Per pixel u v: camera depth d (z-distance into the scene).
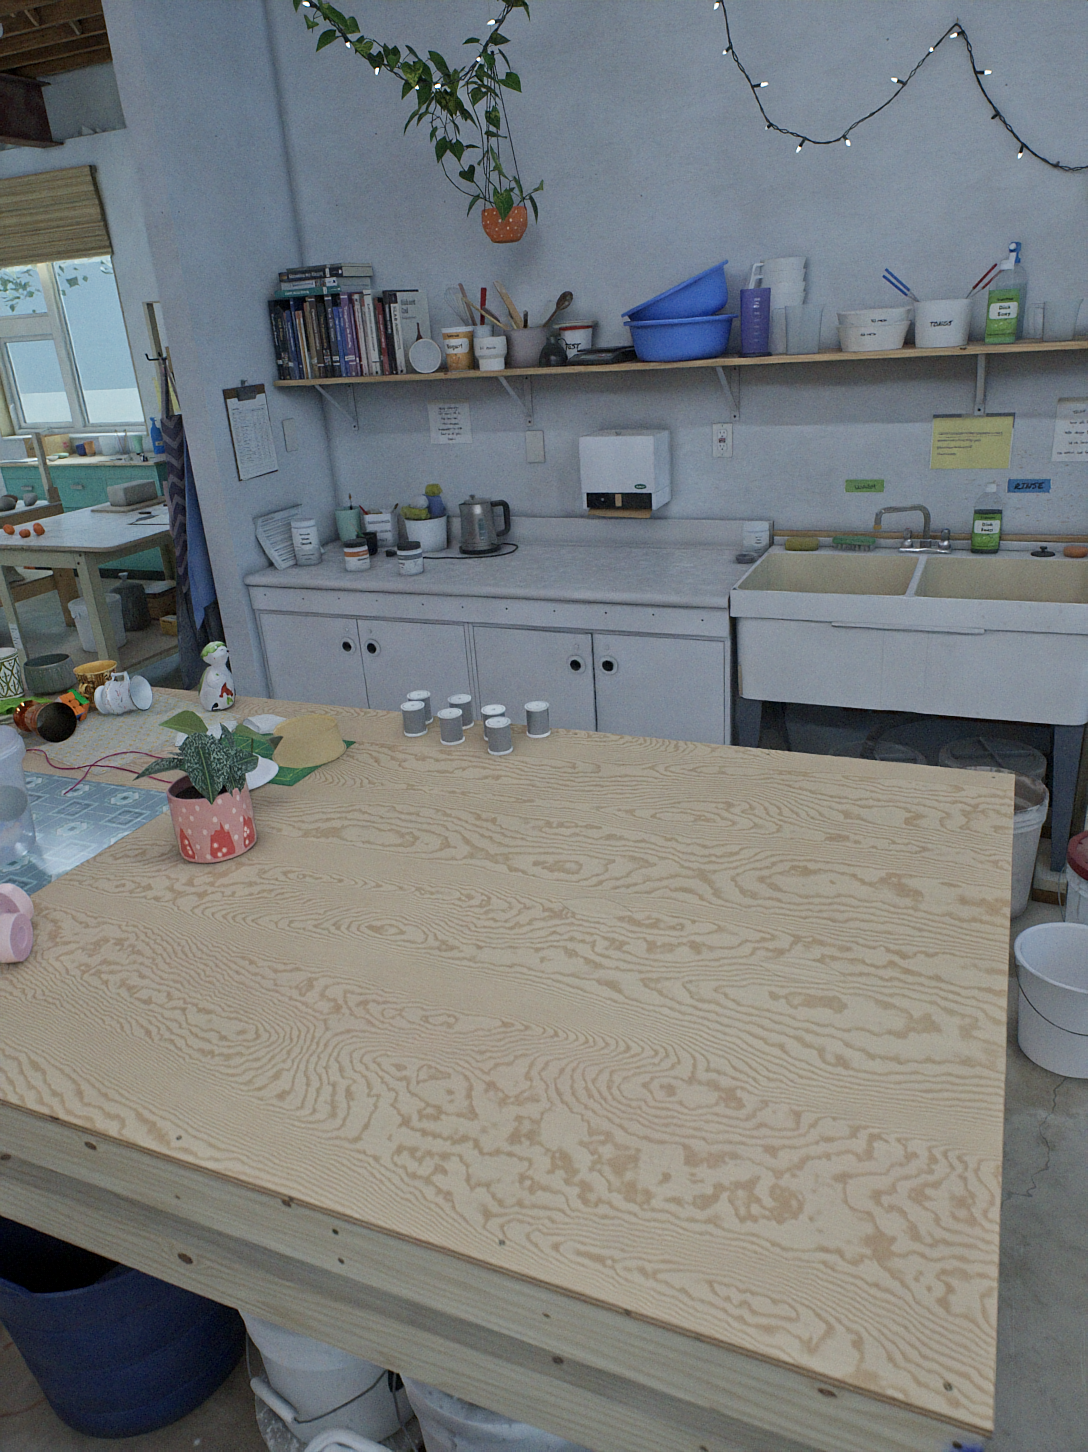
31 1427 1.772
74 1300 1.564
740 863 1.588
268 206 3.752
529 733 2.115
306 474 4.100
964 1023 1.213
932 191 3.051
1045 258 3.002
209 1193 1.111
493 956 1.405
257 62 3.631
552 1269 0.941
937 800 1.735
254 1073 1.218
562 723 3.507
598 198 3.436
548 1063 1.198
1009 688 2.887
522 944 1.426
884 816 1.696
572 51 3.300
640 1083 1.157
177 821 1.688
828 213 3.182
